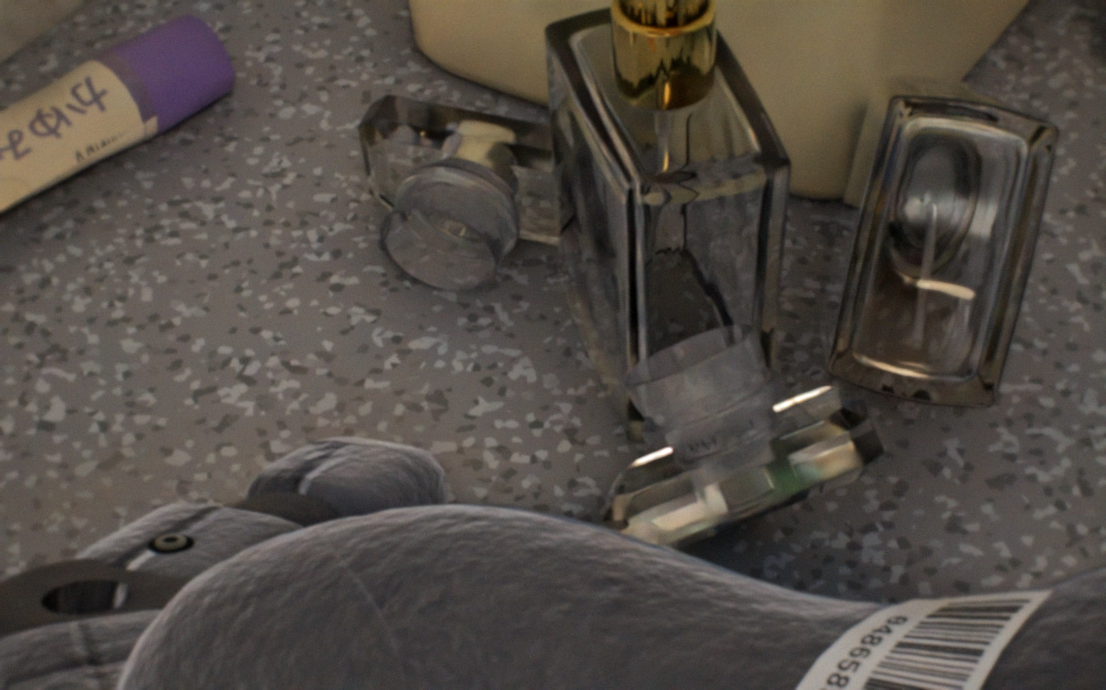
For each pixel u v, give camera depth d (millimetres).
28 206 475
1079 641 97
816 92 442
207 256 461
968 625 102
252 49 513
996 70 500
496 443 420
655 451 418
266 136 490
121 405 431
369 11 523
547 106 491
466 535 116
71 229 469
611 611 109
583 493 410
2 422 428
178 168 483
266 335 444
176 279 457
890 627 104
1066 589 102
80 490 415
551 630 109
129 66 475
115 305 451
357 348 440
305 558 118
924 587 392
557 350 438
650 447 418
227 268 459
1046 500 406
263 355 440
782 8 432
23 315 450
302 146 487
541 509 408
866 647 103
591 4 460
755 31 440
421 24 494
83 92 472
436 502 202
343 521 122
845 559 397
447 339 441
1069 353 433
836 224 463
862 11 426
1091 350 434
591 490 411
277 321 447
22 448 423
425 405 428
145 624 163
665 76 380
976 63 502
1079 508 404
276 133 491
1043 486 408
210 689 116
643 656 106
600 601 110
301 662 113
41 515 410
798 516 405
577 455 417
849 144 452
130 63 476
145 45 480
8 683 157
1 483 416
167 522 184
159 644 121
